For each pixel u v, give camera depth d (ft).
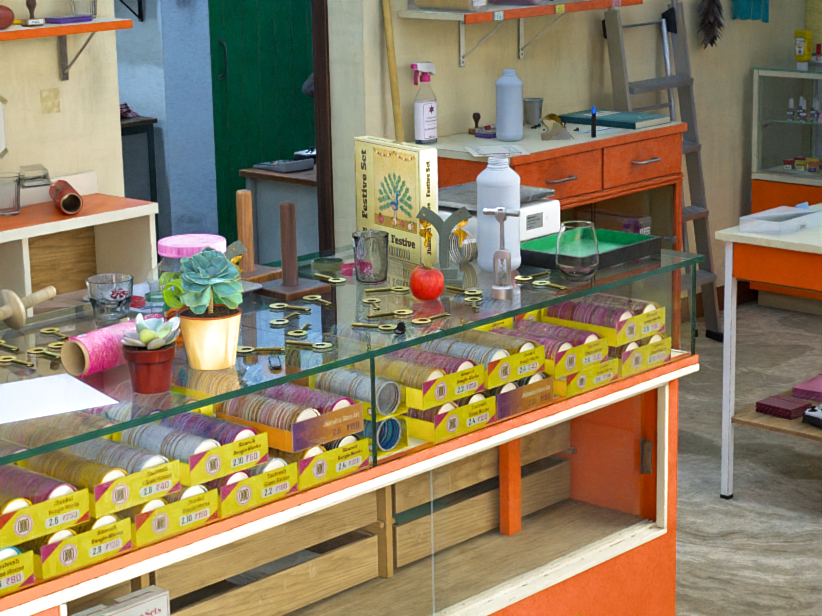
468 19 18.638
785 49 24.728
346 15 19.021
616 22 21.522
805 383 17.840
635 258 12.537
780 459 18.438
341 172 19.483
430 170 12.302
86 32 15.596
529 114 20.712
